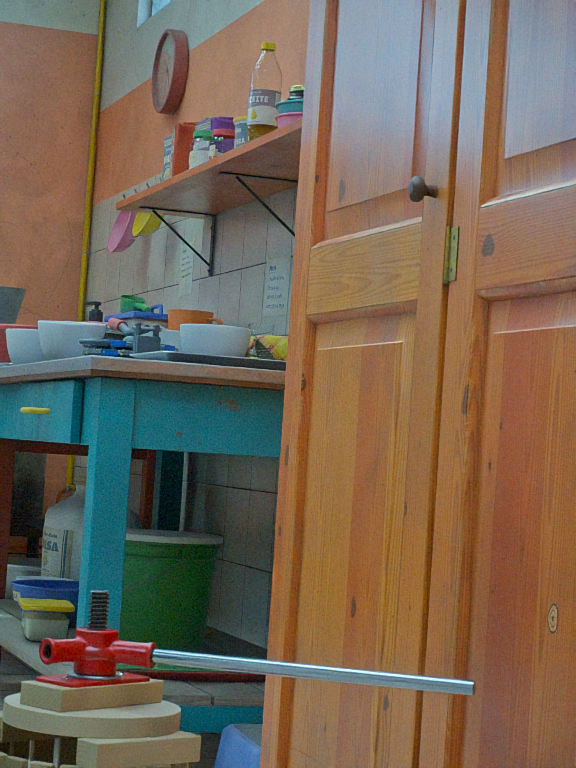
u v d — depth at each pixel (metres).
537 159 1.976
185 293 5.365
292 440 2.648
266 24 4.814
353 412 2.433
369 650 2.316
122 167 6.259
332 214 2.577
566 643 1.823
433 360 2.184
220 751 3.073
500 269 2.027
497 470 2.003
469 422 2.080
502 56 2.092
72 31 6.646
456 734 2.063
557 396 1.882
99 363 3.244
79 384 3.441
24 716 1.655
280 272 4.543
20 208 6.571
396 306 2.316
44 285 6.598
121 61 6.397
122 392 3.288
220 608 4.813
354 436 2.423
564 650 1.826
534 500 1.913
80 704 1.666
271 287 4.602
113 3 6.592
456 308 2.132
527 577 1.915
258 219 4.752
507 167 2.046
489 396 2.045
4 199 6.552
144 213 5.606
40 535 6.005
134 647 1.700
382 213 2.407
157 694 1.749
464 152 2.143
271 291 4.599
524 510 1.934
